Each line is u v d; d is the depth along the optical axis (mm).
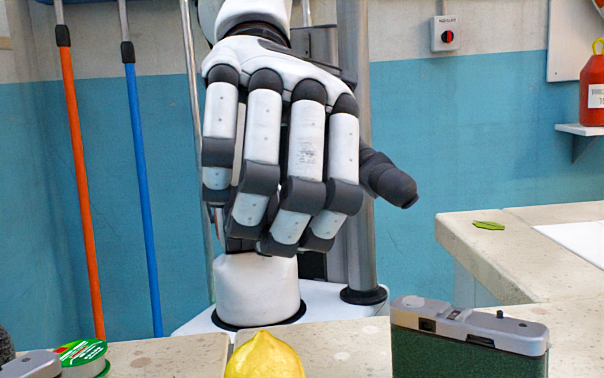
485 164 2274
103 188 2178
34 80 2020
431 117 2217
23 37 1956
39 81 2064
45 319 1956
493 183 2293
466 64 2185
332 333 572
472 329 421
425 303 460
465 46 2170
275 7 524
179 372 520
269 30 495
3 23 1843
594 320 570
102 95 2107
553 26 2161
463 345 428
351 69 968
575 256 743
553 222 895
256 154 359
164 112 2136
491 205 2312
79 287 2253
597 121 2091
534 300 632
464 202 2301
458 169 2270
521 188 2307
